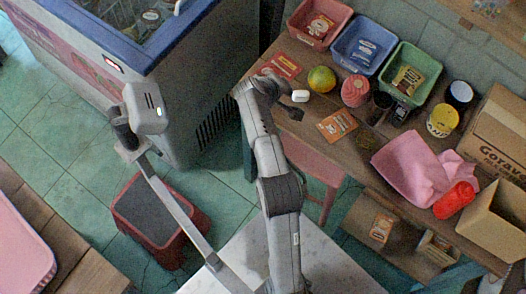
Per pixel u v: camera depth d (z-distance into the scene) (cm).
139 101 77.9
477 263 121.1
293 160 156.1
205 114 174.7
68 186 197.3
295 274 78.7
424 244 154.5
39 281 94.7
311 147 125.1
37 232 110.2
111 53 124.8
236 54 166.7
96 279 105.8
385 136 125.6
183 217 101.6
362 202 172.3
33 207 112.9
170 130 157.0
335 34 131.4
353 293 123.8
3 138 206.9
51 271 100.6
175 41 124.9
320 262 127.4
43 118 211.1
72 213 192.4
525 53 104.1
